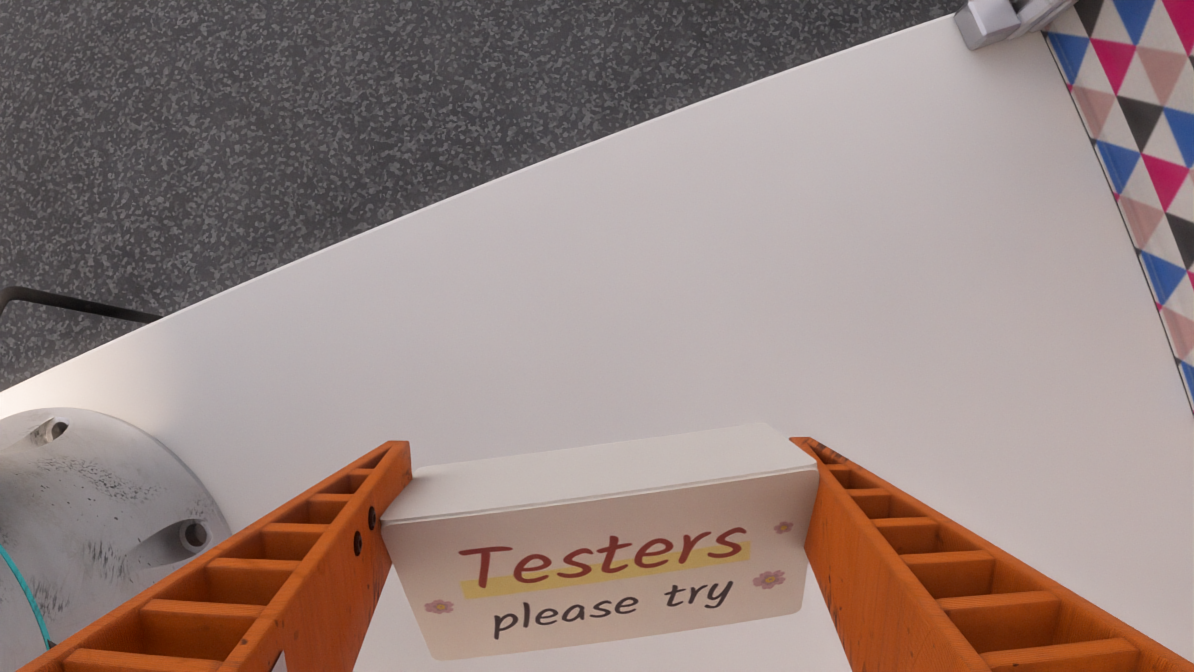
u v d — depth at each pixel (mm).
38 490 273
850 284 367
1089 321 371
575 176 364
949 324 368
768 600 168
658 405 360
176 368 351
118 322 1121
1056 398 368
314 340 355
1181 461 369
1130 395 370
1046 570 363
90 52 1141
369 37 1160
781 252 366
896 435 363
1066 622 97
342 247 358
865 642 119
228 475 350
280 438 352
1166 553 366
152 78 1143
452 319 358
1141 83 328
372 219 1145
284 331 355
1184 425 370
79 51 1140
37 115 1132
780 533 155
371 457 160
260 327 354
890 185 370
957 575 112
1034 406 367
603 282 362
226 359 353
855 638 124
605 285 362
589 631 168
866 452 362
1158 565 366
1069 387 368
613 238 363
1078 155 375
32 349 1112
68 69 1138
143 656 86
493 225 361
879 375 365
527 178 363
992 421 366
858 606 123
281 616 98
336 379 354
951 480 363
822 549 145
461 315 358
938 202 371
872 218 369
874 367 365
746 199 367
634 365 360
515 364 358
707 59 1179
